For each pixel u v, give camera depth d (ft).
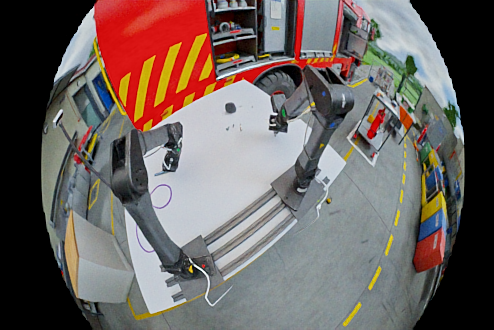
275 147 2.350
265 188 1.960
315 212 4.428
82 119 5.227
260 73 5.059
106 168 5.937
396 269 2.362
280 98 1.719
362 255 3.300
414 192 4.001
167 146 1.404
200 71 3.570
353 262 3.257
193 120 2.881
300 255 3.718
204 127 2.715
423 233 2.085
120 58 1.529
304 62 6.015
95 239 2.002
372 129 5.058
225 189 1.971
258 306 2.933
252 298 3.085
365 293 2.438
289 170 1.960
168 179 2.084
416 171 4.755
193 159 2.284
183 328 2.249
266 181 2.017
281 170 2.106
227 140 2.478
